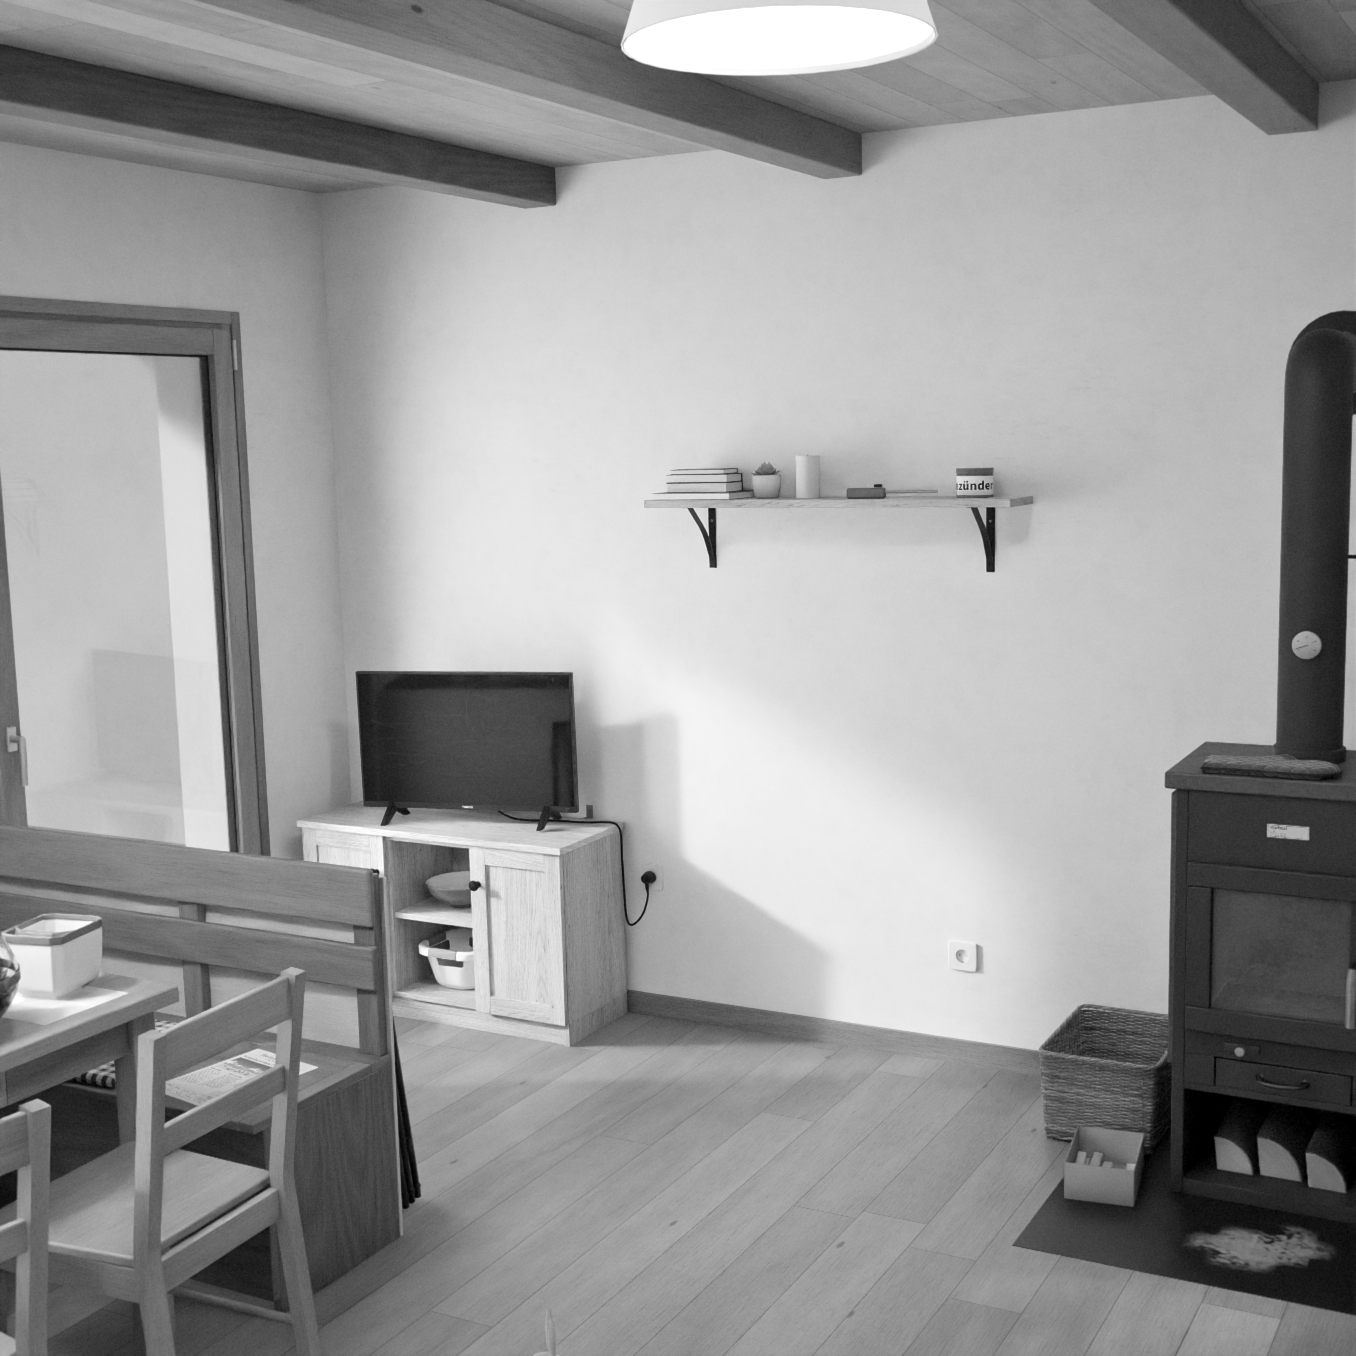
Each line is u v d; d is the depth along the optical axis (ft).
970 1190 13.847
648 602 17.606
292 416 18.636
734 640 17.201
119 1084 11.484
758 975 17.576
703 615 17.328
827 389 16.383
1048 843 15.947
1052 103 14.632
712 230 16.726
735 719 17.312
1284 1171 13.595
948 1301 12.097
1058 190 15.120
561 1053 17.149
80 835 14.139
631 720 17.886
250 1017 10.202
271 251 18.237
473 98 13.807
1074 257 15.131
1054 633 15.659
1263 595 14.757
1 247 15.242
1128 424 15.102
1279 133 14.174
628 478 17.525
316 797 19.259
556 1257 12.887
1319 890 12.787
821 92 13.911
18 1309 8.688
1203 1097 14.243
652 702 17.740
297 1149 12.186
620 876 18.049
